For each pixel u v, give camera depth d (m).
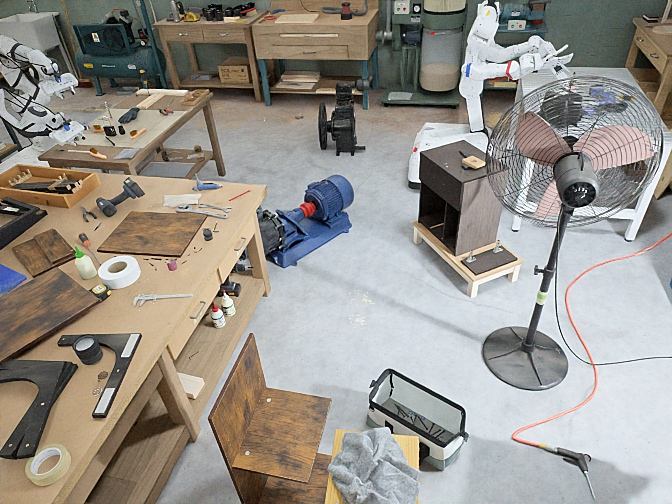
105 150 3.047
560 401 2.256
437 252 3.046
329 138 4.650
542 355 2.411
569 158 1.828
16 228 2.311
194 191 2.571
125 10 5.400
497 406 2.256
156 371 1.844
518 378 2.337
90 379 1.622
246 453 1.673
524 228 3.327
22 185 2.602
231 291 2.719
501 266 2.790
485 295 2.837
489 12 2.940
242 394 1.663
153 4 5.673
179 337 1.952
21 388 1.610
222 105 5.513
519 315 2.696
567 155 1.868
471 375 2.401
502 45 4.871
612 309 2.688
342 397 2.347
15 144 4.457
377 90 5.582
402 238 3.323
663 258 2.995
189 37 5.211
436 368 2.447
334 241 3.345
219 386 2.443
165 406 2.050
